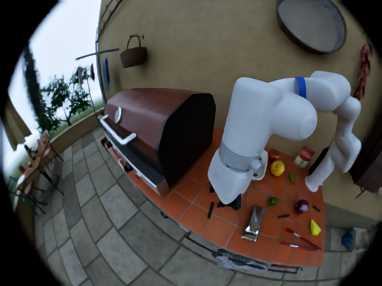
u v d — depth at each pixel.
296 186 0.427
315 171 0.378
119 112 0.405
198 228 0.319
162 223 0.910
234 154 0.157
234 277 0.436
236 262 0.226
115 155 0.590
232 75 0.601
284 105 0.103
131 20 0.605
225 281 0.411
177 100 0.321
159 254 0.628
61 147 1.486
